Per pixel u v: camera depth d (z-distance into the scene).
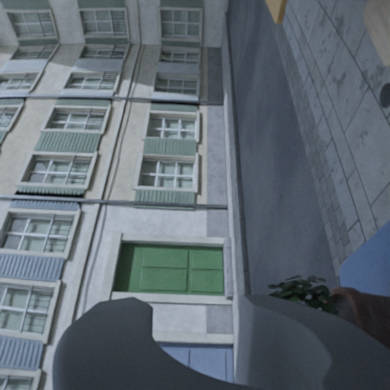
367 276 0.501
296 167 3.034
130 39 11.716
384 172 1.605
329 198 2.282
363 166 1.826
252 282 4.827
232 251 6.472
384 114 1.606
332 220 2.216
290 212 3.154
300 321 0.088
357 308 0.348
